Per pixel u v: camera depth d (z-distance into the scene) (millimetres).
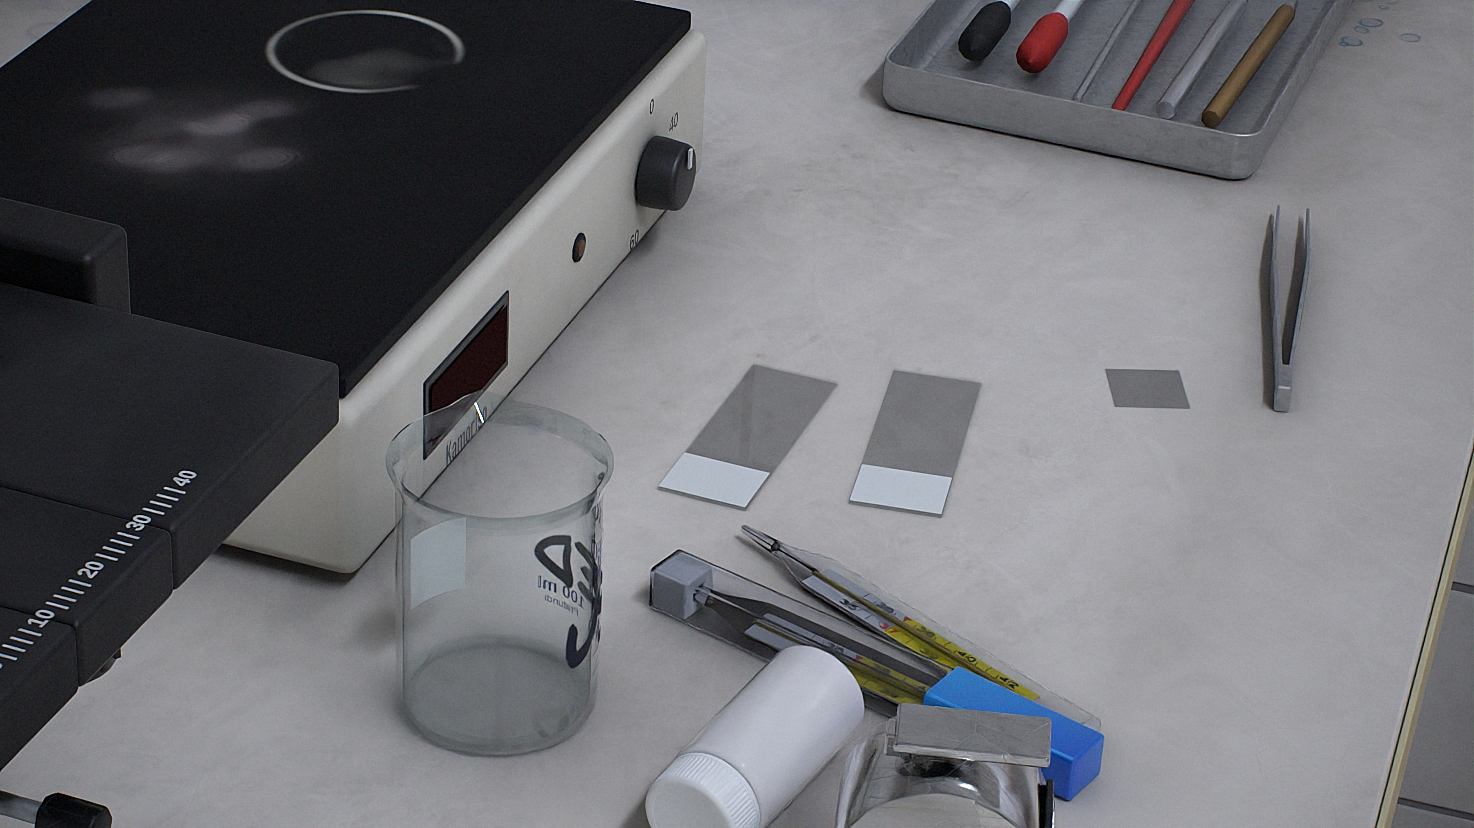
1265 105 1149
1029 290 1029
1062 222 1069
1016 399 971
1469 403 982
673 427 948
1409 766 1906
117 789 793
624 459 932
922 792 721
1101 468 941
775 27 1187
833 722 797
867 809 725
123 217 907
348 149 948
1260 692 851
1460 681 1868
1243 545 910
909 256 1044
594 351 983
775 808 779
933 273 1035
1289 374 974
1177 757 825
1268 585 893
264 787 797
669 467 930
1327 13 1177
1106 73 1165
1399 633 877
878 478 928
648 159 1006
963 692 821
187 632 850
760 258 1038
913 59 1159
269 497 860
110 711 820
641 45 1018
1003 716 735
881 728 749
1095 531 912
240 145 947
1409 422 971
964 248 1050
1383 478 944
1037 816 736
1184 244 1060
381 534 873
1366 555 909
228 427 531
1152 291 1032
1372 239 1069
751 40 1177
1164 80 1162
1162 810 806
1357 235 1071
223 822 785
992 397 972
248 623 855
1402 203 1092
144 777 798
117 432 528
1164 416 967
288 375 546
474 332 905
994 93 1113
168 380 543
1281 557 906
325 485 851
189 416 534
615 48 1016
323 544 861
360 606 864
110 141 945
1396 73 1180
